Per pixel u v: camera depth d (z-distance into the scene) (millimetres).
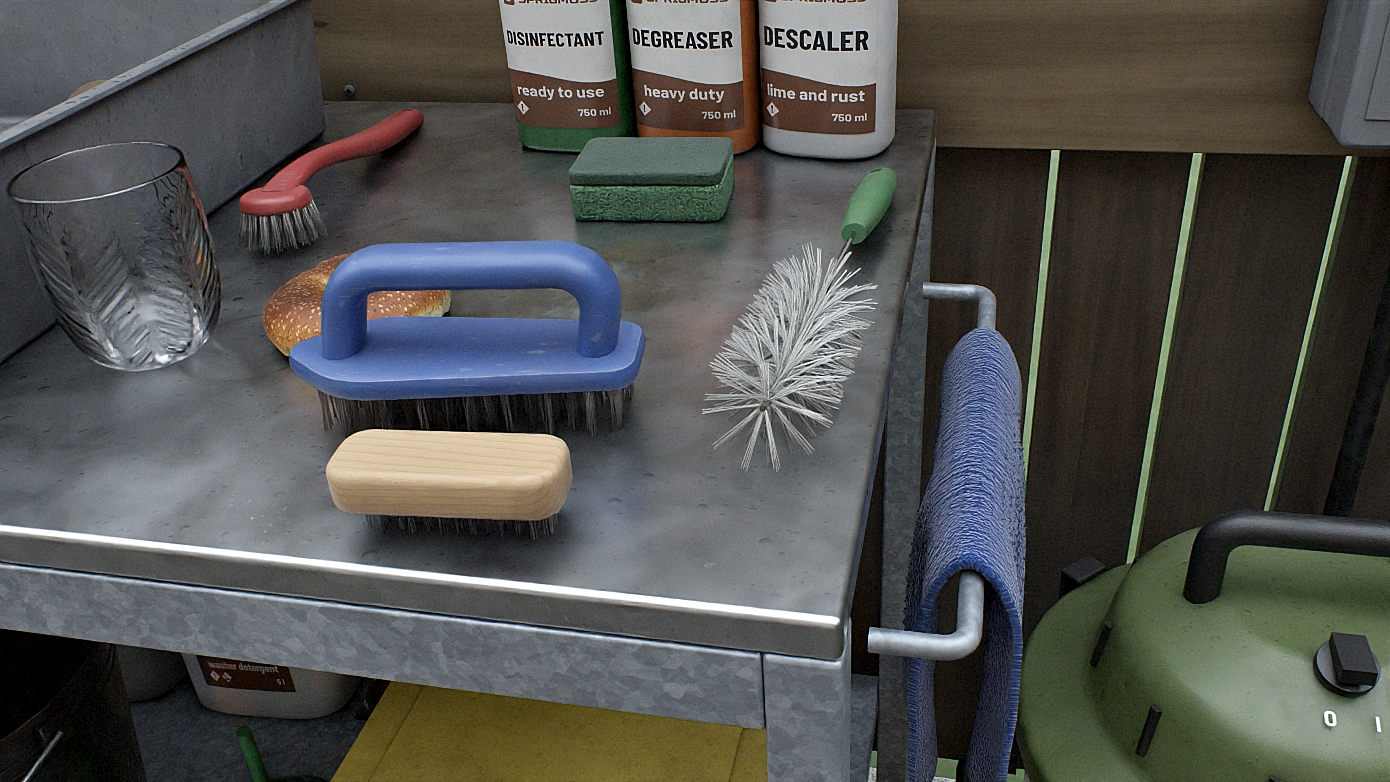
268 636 499
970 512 610
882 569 1084
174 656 1226
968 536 593
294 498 509
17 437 565
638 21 790
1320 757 673
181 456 542
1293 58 833
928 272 924
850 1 744
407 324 561
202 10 900
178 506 509
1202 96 860
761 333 505
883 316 614
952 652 544
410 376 520
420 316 570
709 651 445
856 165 796
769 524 474
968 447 662
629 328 544
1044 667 847
